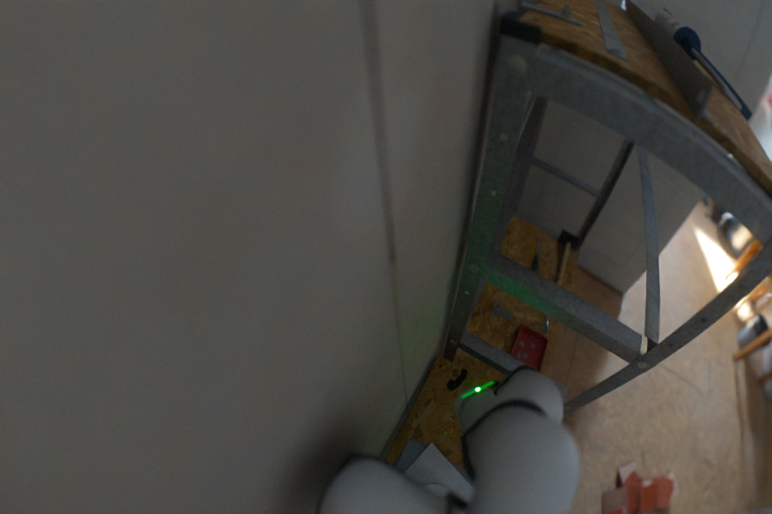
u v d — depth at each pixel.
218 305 0.086
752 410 0.906
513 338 0.992
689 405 1.100
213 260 0.078
